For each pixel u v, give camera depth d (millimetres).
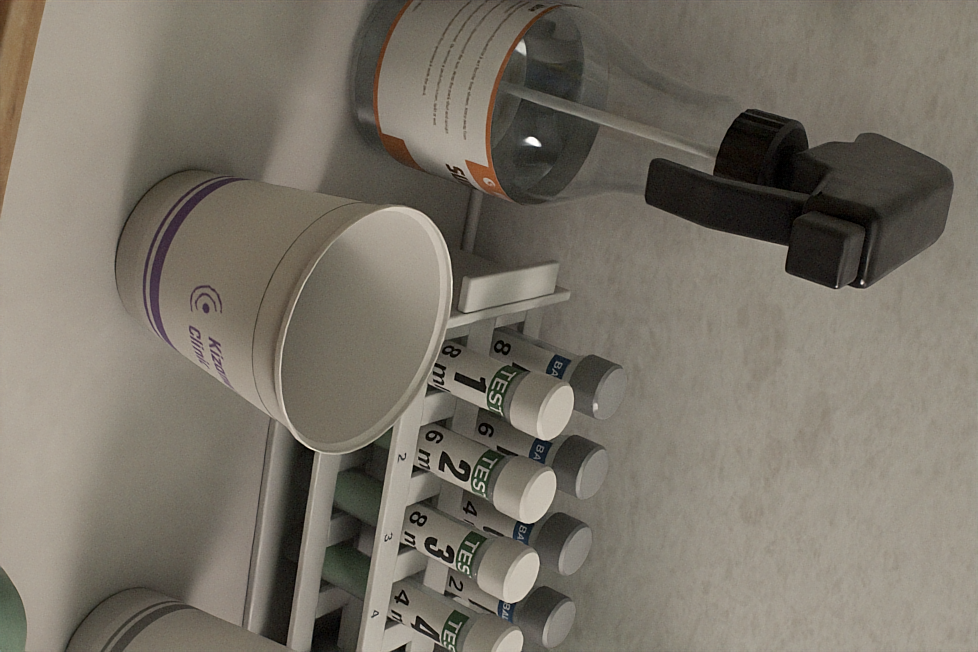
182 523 505
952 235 472
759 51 505
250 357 401
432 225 427
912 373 486
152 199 439
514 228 575
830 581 513
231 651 454
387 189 538
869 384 495
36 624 462
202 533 515
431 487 516
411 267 446
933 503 486
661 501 550
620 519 562
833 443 506
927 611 492
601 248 553
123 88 423
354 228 449
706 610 544
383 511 498
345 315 462
